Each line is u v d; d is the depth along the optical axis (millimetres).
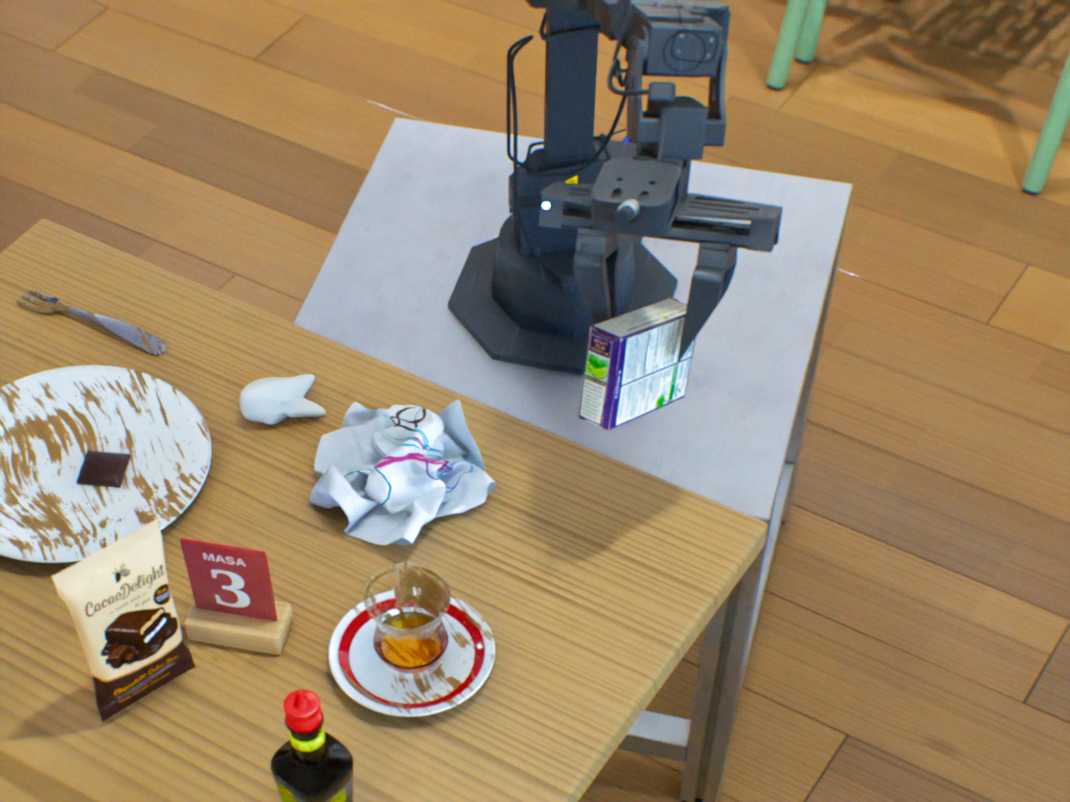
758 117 2848
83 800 1263
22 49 3040
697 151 1168
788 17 2799
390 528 1393
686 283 1822
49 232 1637
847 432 2428
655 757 2124
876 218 2690
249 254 2698
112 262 1609
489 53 2980
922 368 2496
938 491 2358
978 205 2699
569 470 1434
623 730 1297
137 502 1422
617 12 1257
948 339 2529
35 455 1458
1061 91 2591
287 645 1339
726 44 1165
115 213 2769
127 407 1483
